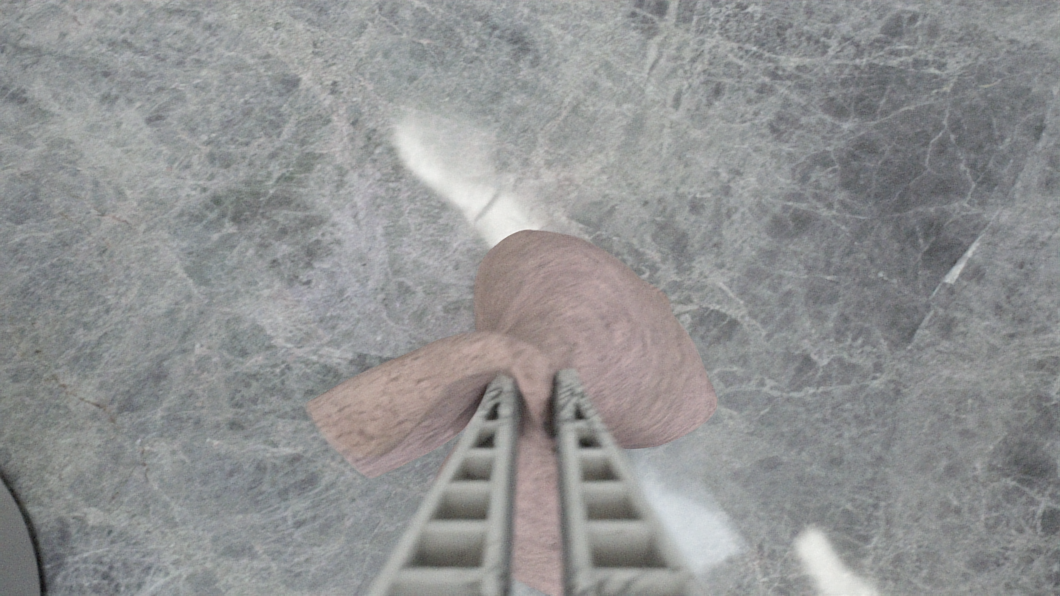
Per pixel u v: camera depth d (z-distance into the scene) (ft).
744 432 1.285
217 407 1.320
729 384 1.299
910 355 1.298
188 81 1.427
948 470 1.263
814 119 1.375
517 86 1.404
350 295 1.347
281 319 1.343
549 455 0.610
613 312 0.786
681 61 1.402
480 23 1.428
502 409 0.549
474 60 1.415
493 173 1.377
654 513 0.417
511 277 0.990
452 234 1.360
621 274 0.973
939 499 1.256
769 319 1.316
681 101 1.389
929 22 1.399
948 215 1.337
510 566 0.405
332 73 1.420
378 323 1.337
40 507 1.301
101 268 1.370
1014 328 1.300
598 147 1.379
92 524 1.293
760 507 1.263
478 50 1.419
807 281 1.325
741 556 1.251
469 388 0.775
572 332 0.671
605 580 0.363
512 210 1.364
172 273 1.364
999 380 1.286
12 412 1.330
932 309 1.310
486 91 1.404
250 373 1.329
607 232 1.351
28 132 1.419
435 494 0.438
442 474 0.460
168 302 1.355
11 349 1.350
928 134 1.363
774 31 1.406
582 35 1.417
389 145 1.392
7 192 1.401
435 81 1.411
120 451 1.313
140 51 1.440
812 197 1.350
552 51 1.413
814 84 1.386
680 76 1.397
